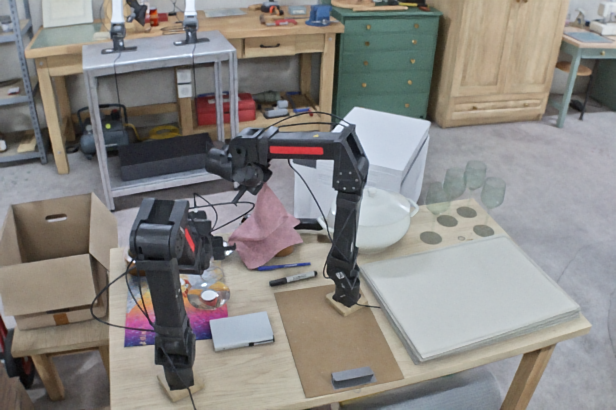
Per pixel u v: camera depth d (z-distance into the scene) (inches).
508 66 159.90
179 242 36.95
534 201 132.58
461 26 147.93
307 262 59.33
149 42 116.55
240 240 59.25
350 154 43.94
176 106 157.31
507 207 129.70
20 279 64.29
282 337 50.30
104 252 71.18
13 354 67.87
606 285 105.58
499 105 167.12
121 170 120.31
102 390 80.18
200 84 159.32
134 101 155.93
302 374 46.50
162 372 45.04
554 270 109.51
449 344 48.77
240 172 49.13
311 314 52.86
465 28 148.63
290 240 59.40
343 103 155.99
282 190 132.42
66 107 146.16
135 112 154.42
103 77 149.10
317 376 46.38
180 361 42.90
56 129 128.66
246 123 145.79
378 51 150.08
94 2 136.93
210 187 132.44
